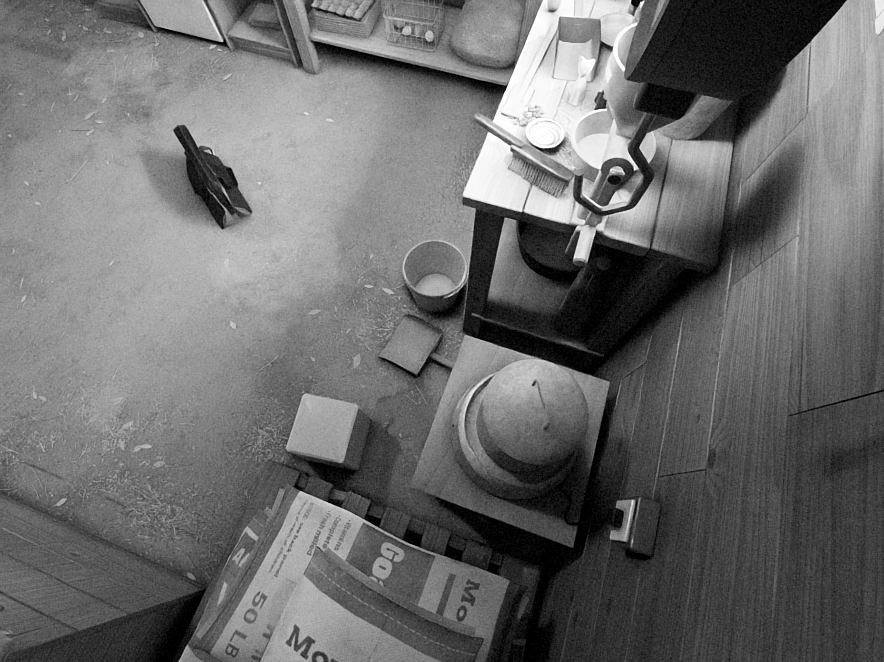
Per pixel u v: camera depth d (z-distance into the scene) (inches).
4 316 75.23
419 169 85.69
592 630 38.41
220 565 55.96
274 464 60.57
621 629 33.35
